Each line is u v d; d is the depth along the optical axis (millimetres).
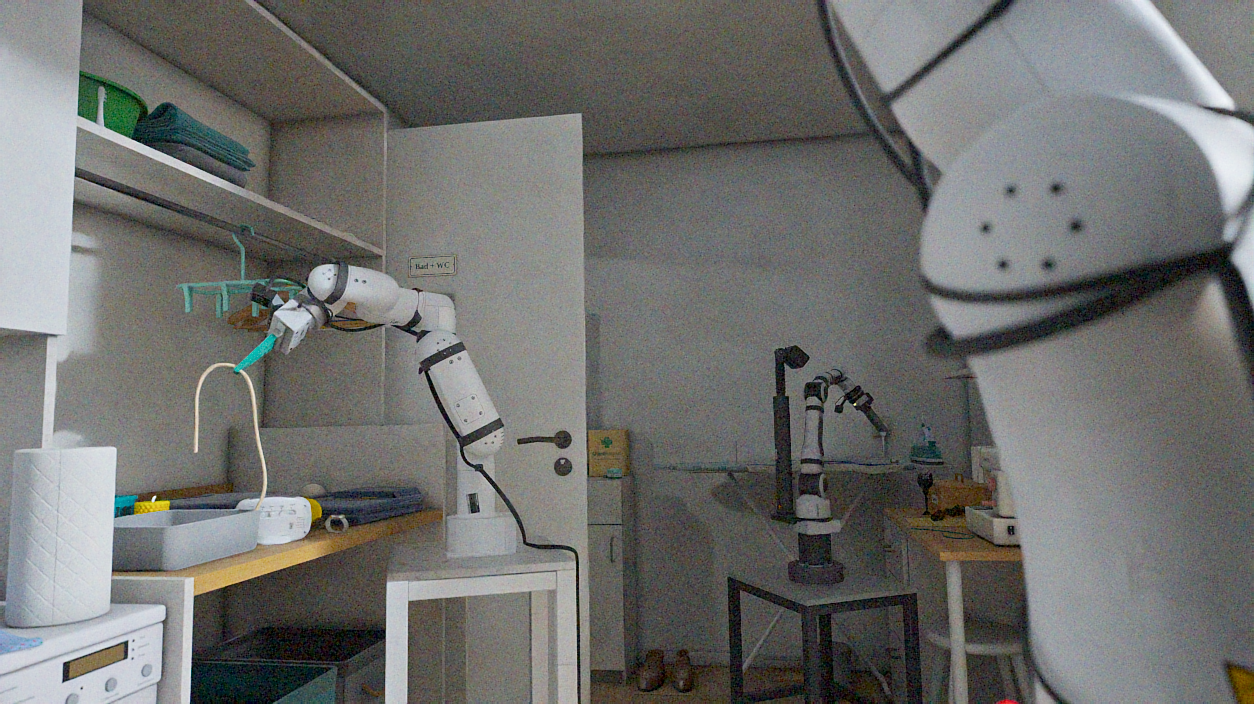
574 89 3090
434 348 1549
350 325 2076
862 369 3540
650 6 2482
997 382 283
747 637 3520
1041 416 277
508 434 2300
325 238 2107
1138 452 263
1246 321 216
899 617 2705
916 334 3515
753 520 3561
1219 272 217
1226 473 257
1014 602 2524
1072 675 301
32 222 1193
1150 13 341
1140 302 226
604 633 3305
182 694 1141
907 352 3514
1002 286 252
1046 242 240
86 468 1067
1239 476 257
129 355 1868
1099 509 281
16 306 1163
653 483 3653
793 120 3457
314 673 1750
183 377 2039
